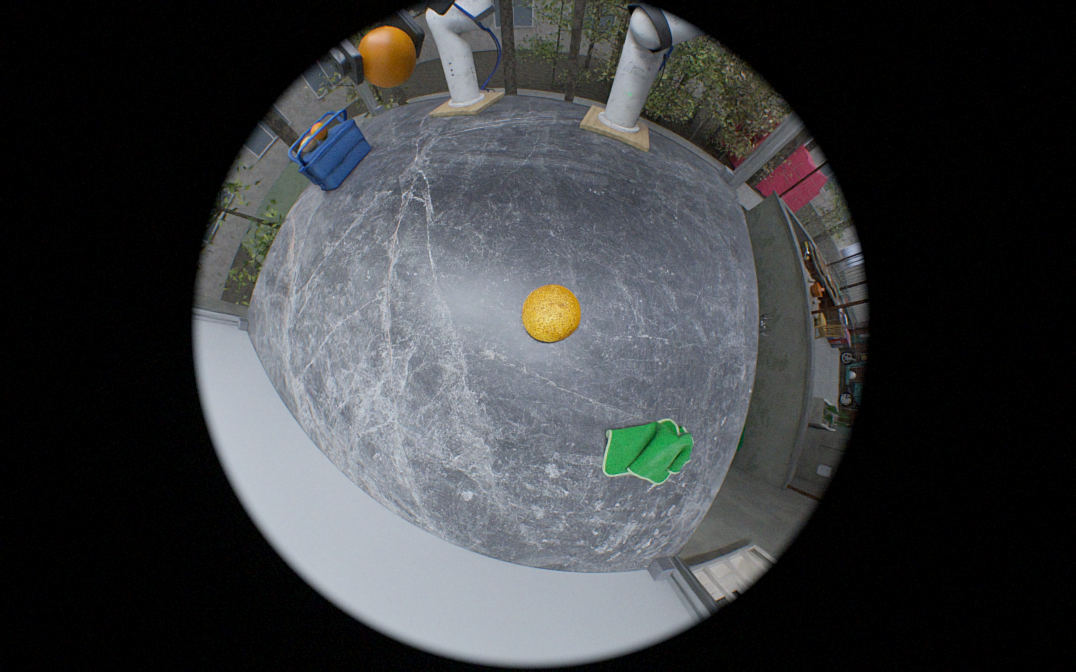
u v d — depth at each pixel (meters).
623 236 0.271
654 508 0.198
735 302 0.257
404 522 0.185
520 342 0.244
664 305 0.253
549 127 0.327
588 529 0.196
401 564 0.109
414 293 0.254
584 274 0.259
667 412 0.228
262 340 0.235
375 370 0.235
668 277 0.261
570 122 0.335
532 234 0.269
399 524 0.175
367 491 0.197
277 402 0.196
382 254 0.266
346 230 0.279
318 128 0.155
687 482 0.204
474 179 0.290
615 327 0.247
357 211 0.287
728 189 0.320
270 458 0.099
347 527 0.113
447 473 0.213
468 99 0.325
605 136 0.325
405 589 0.076
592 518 0.200
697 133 1.671
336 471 0.191
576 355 0.241
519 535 0.194
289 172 1.798
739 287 0.263
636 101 0.226
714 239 0.280
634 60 0.135
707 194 0.305
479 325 0.247
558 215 0.275
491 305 0.251
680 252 0.270
